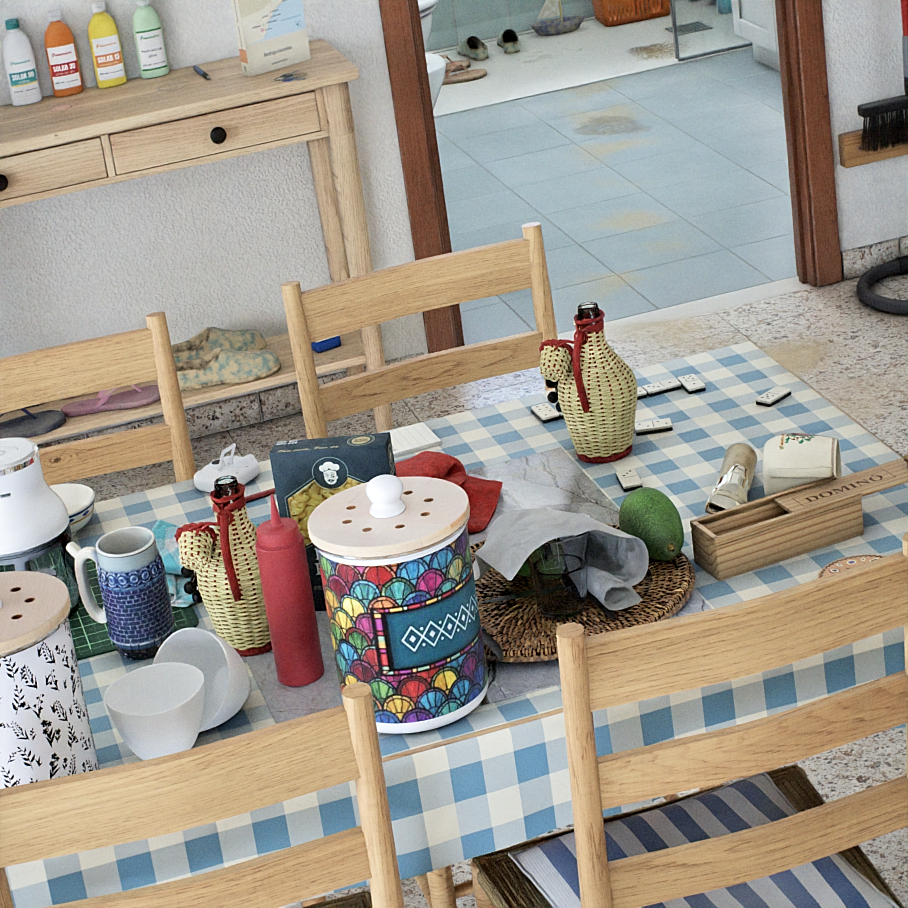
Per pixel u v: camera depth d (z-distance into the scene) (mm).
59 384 3291
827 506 2729
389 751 2460
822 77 5627
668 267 6090
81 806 2178
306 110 5003
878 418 5027
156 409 5120
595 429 3024
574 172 6971
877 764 3784
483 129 7539
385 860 2283
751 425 3096
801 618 2313
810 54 5600
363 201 5088
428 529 2414
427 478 2532
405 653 2442
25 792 2166
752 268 5992
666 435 3106
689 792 3789
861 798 2439
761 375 3247
